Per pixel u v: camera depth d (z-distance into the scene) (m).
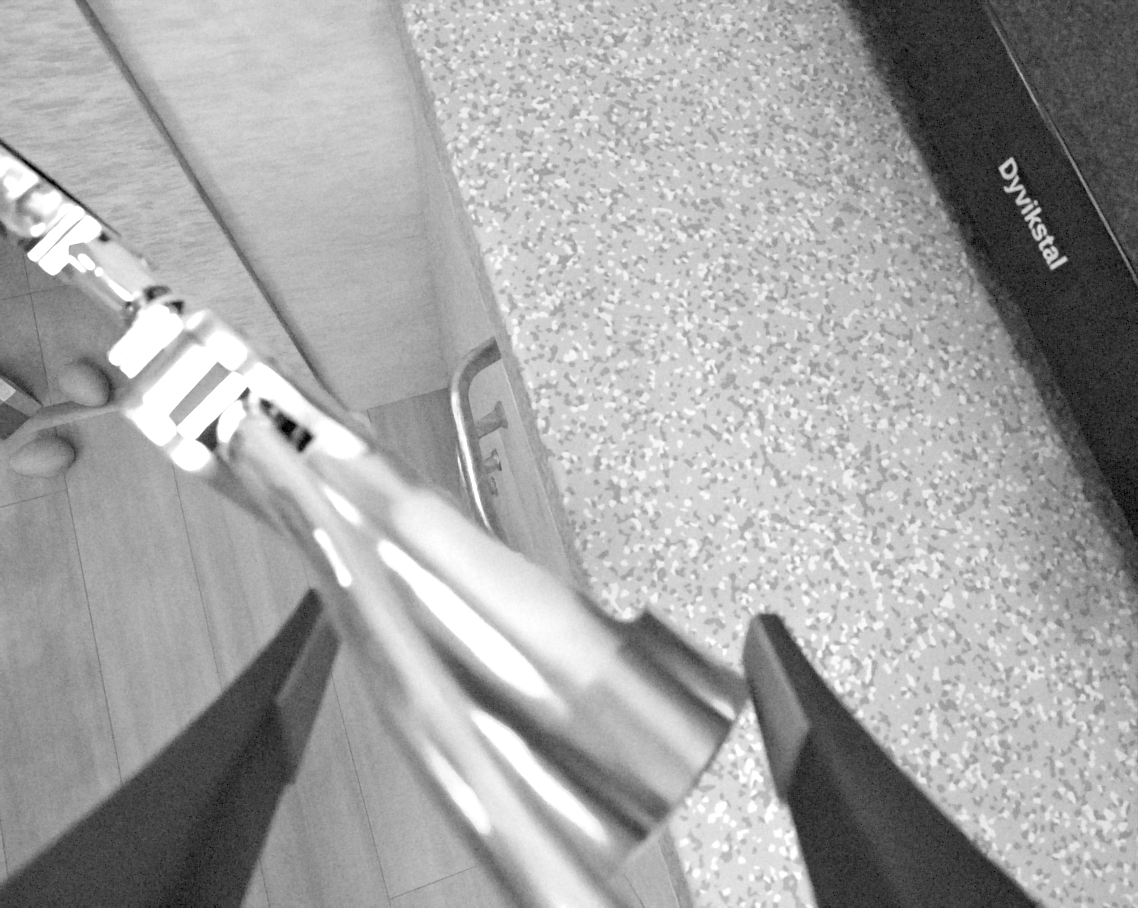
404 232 0.724
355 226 0.688
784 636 0.111
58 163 0.480
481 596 0.105
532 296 0.279
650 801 0.094
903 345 0.292
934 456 0.282
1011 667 0.266
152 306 0.133
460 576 0.106
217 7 0.429
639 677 0.100
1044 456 0.288
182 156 0.530
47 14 0.384
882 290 0.297
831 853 0.084
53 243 0.137
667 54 0.313
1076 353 0.266
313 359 0.941
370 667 0.058
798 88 0.316
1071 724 0.263
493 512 0.366
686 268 0.289
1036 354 0.298
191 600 1.088
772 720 0.103
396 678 0.055
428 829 1.052
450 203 0.491
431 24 0.303
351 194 0.639
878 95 0.320
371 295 0.827
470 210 0.285
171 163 0.511
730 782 0.245
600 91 0.304
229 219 0.619
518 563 0.108
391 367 1.050
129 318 0.136
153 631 1.072
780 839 0.243
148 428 0.100
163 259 0.612
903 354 0.291
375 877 1.030
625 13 0.315
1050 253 0.263
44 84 0.422
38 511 1.092
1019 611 0.271
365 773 1.060
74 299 1.174
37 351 1.148
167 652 1.067
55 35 0.396
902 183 0.311
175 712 1.050
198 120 0.506
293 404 0.104
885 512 0.274
